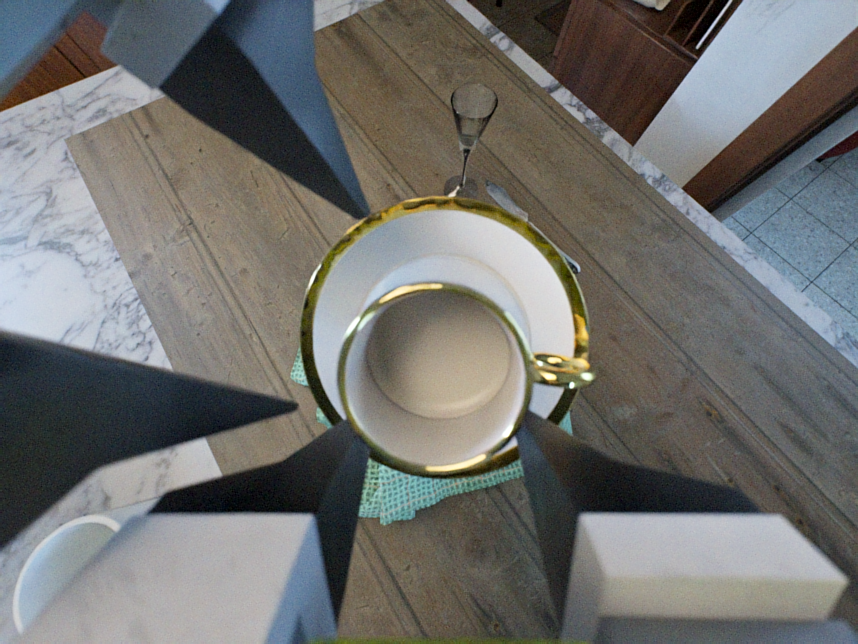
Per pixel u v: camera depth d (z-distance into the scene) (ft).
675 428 1.237
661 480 0.251
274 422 1.231
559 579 0.257
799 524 1.141
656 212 1.542
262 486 0.255
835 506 1.160
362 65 1.834
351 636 1.032
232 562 0.195
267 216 1.517
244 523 0.217
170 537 0.210
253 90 0.261
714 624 0.188
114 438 0.190
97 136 1.656
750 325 1.369
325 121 0.310
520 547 1.111
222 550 0.202
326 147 0.315
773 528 0.204
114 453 0.191
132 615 0.172
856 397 1.280
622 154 1.654
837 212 5.124
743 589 0.183
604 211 1.542
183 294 1.391
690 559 0.189
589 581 0.205
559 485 0.252
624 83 2.547
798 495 1.170
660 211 1.544
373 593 1.067
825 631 0.184
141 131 1.669
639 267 1.450
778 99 1.713
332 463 0.285
